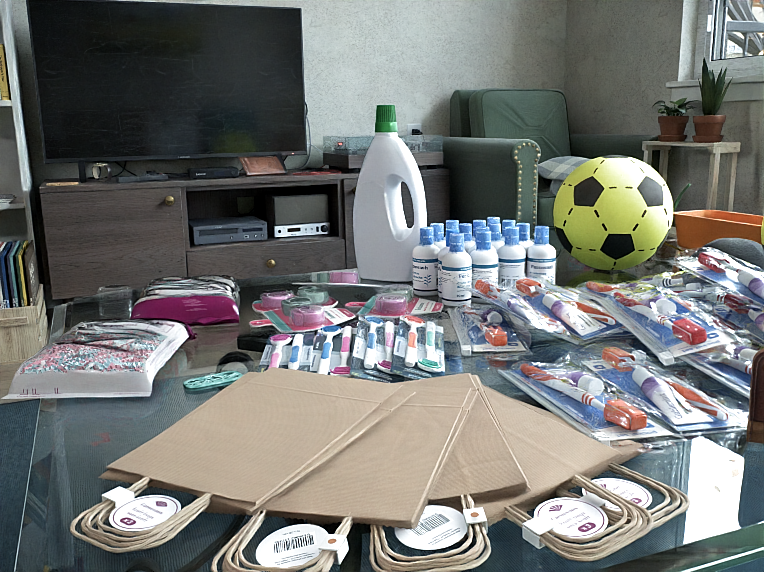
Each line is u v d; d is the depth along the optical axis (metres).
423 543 0.455
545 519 0.482
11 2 2.619
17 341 2.209
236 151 2.836
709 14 2.800
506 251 1.104
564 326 0.903
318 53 3.080
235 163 3.043
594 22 3.292
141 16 2.620
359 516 0.476
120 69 2.629
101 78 2.612
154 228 2.571
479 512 0.472
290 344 0.887
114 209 2.510
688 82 2.774
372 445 0.566
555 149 3.173
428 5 3.214
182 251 2.622
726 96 2.645
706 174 2.781
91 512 0.508
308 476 0.532
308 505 0.495
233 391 0.682
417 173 1.194
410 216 2.922
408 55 3.226
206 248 2.671
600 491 0.497
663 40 2.918
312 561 0.437
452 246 1.057
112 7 2.581
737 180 2.651
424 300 1.096
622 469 0.550
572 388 0.681
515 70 3.432
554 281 1.122
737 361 0.762
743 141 2.610
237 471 0.537
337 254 2.841
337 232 2.864
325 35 3.075
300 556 0.451
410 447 0.556
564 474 0.521
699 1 2.827
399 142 1.194
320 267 2.826
